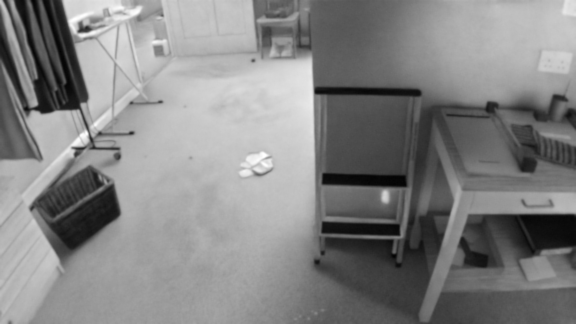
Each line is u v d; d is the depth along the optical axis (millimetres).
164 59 4470
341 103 1420
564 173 950
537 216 1458
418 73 1304
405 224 1528
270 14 3893
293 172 2300
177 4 4086
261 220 1957
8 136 1687
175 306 1520
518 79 1245
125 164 2494
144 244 1843
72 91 1978
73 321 1436
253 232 1885
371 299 1501
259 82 3566
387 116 1423
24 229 1395
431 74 1298
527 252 1348
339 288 1563
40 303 1491
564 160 983
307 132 2700
